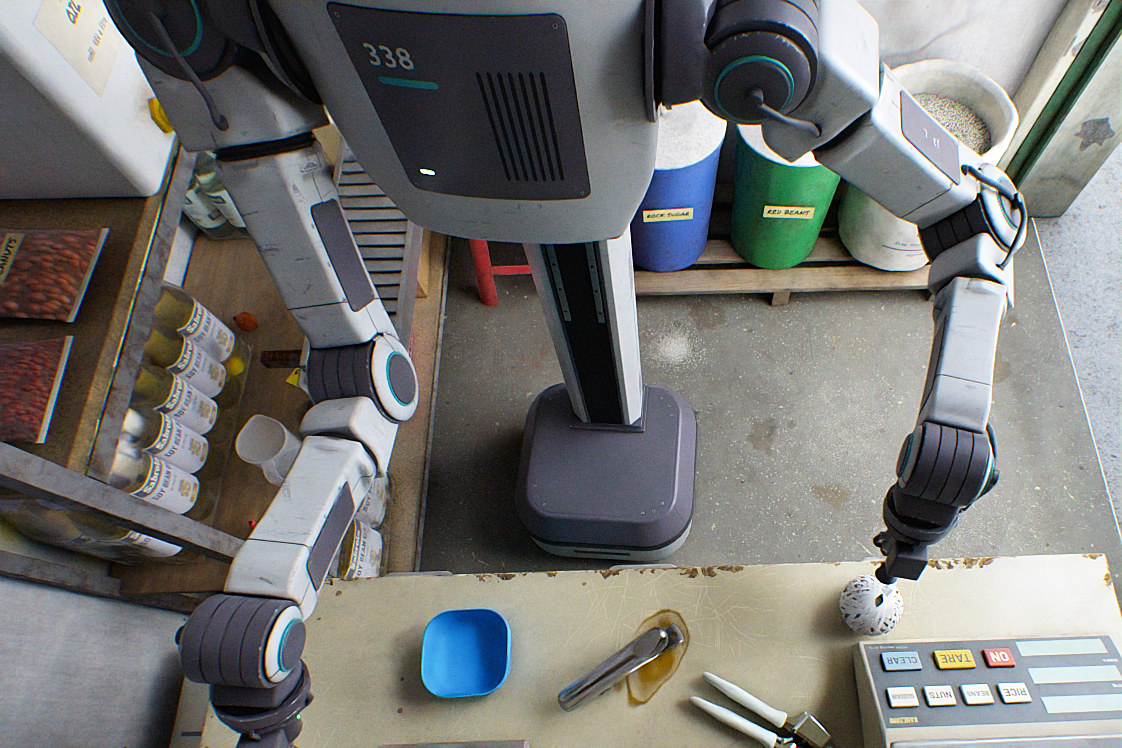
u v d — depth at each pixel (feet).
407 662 2.498
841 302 6.426
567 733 2.417
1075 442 5.937
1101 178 6.993
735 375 6.137
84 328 2.378
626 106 1.701
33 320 2.387
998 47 5.344
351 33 1.506
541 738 2.410
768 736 2.350
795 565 2.642
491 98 1.627
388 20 1.458
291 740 1.840
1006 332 6.327
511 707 2.446
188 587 3.768
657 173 4.955
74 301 2.336
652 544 4.900
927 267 6.241
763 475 5.798
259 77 1.686
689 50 1.536
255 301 4.432
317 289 1.990
